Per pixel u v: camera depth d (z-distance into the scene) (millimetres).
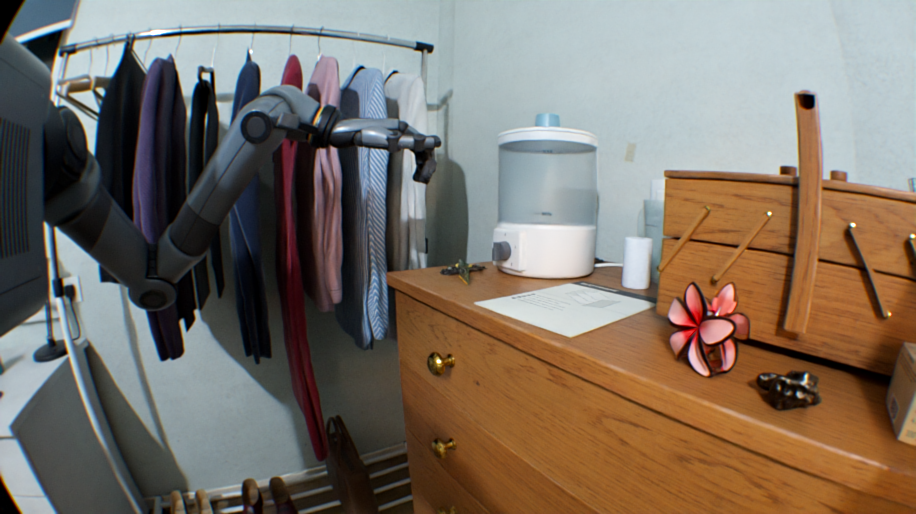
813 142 191
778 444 158
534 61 901
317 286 846
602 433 295
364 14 1098
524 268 589
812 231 205
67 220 252
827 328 210
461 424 502
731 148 533
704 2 488
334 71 659
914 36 161
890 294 158
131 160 570
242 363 1094
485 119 1114
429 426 597
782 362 243
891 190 147
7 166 99
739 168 528
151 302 436
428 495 657
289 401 1212
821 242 210
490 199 1144
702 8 496
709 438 210
